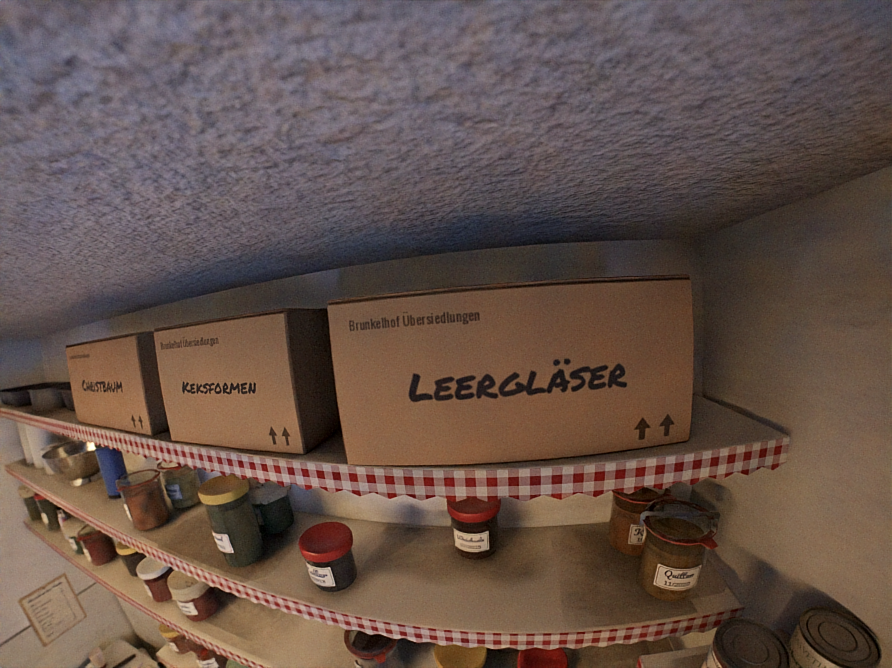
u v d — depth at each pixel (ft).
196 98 0.351
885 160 0.451
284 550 1.765
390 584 1.509
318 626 1.936
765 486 1.079
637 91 0.435
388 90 0.441
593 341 1.037
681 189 0.881
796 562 0.815
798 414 0.922
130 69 0.254
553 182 0.884
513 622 1.200
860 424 0.638
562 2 0.272
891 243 0.510
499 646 1.157
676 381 1.016
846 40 0.214
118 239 0.780
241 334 1.266
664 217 1.215
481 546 1.626
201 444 1.378
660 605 1.110
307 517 2.178
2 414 2.148
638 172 0.783
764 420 1.129
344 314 1.114
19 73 0.183
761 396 1.157
